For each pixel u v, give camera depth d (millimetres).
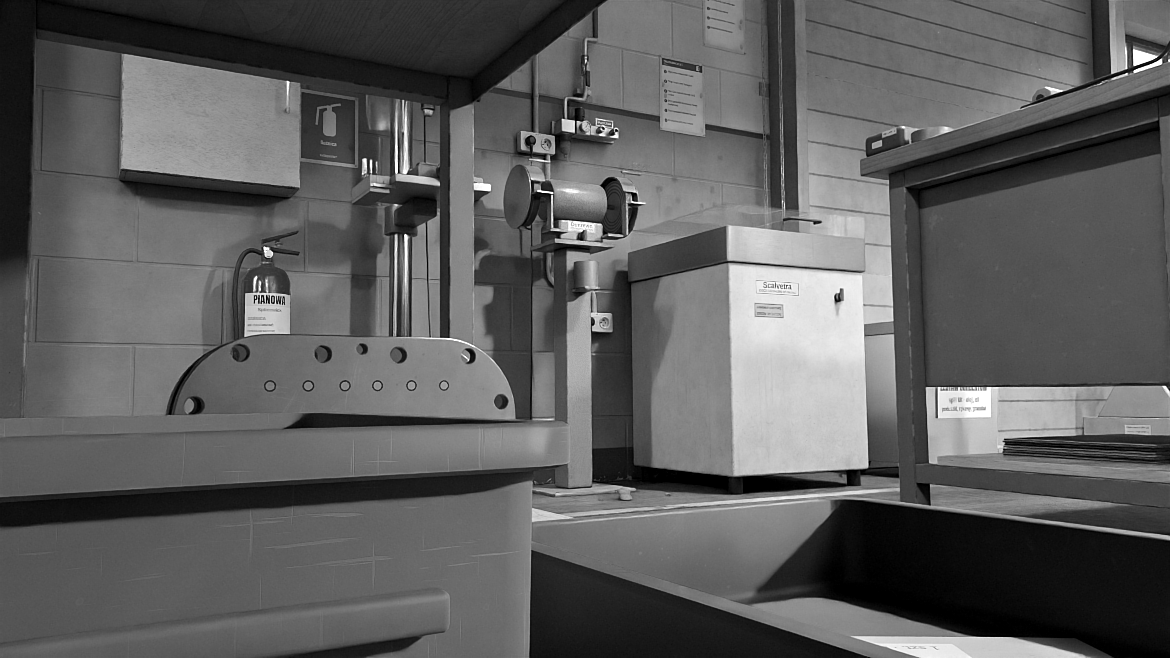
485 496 233
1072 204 1696
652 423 3394
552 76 3522
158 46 1280
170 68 2714
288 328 2833
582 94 3548
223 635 194
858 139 4173
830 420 3192
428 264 3069
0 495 174
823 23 4185
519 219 3113
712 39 3922
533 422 242
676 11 3840
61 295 2664
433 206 2830
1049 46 5006
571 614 380
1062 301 1707
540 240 3445
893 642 437
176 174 2700
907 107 4348
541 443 231
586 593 370
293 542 209
